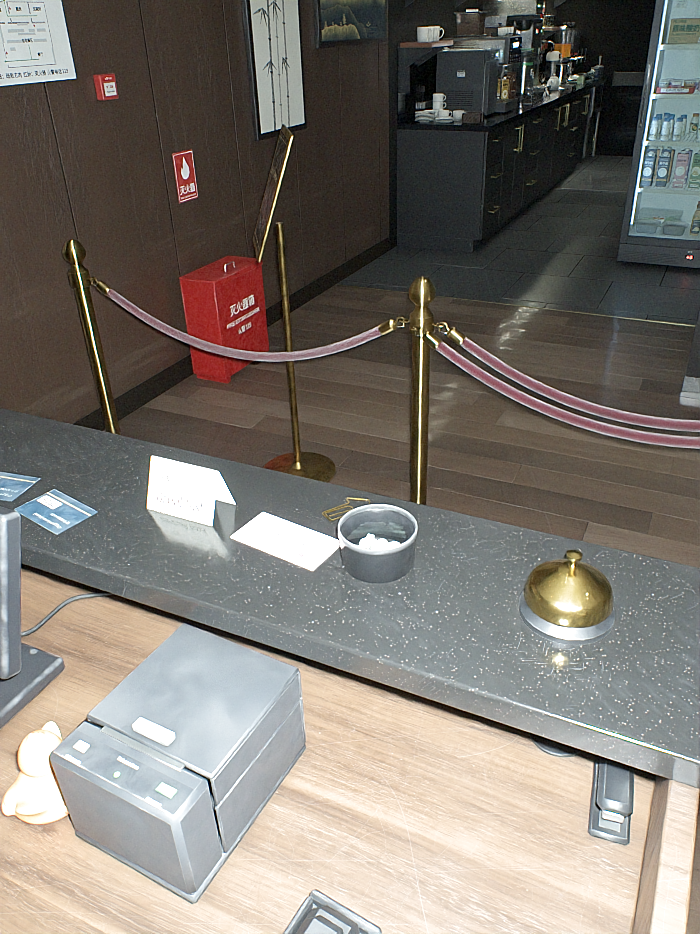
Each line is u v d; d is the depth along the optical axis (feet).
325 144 15.402
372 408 11.534
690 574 2.416
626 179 26.943
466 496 9.336
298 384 12.379
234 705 2.183
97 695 2.735
